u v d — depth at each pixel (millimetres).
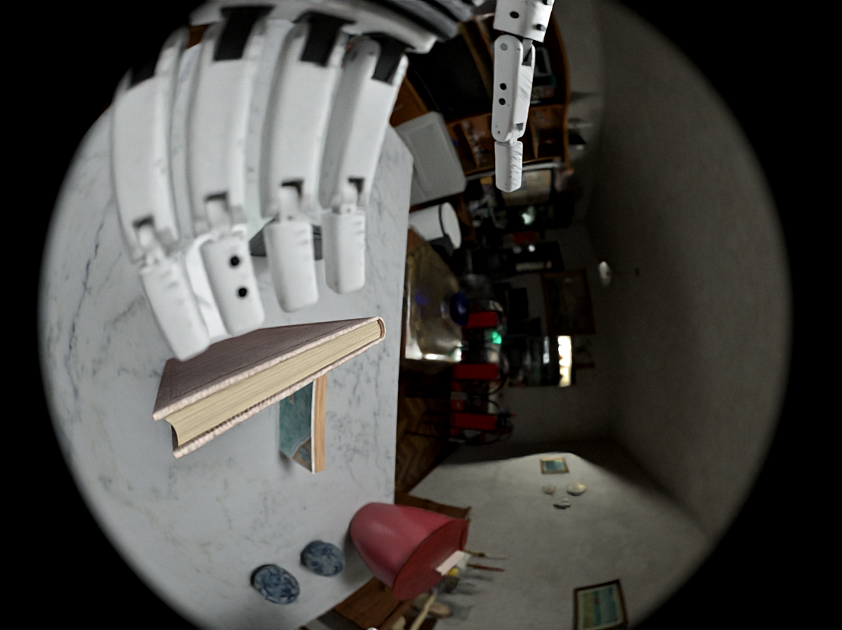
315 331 145
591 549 538
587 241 3235
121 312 83
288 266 55
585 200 2782
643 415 1474
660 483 723
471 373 1833
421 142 1450
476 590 519
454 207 3122
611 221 2152
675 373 995
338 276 71
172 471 104
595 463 1753
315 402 252
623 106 734
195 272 183
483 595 468
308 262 59
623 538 460
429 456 2425
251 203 253
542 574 511
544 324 3434
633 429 1637
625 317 2186
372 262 546
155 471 80
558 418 2957
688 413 688
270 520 204
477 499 1613
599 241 2789
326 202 57
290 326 208
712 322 525
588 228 3174
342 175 51
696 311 725
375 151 52
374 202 562
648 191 1070
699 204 444
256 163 245
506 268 2850
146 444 84
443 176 1649
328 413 380
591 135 1549
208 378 68
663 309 1245
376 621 202
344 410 419
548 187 2375
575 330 3107
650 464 1027
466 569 718
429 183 1732
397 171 693
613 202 1917
